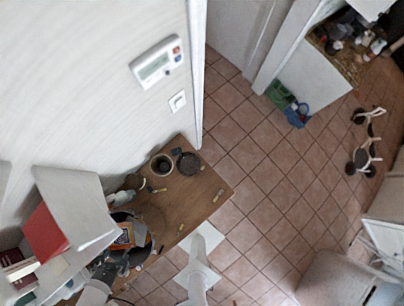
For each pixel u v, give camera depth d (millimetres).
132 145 621
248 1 1050
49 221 297
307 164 1817
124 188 877
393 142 1885
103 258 486
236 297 1591
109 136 456
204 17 312
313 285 1359
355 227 1702
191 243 1538
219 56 1997
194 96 659
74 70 216
